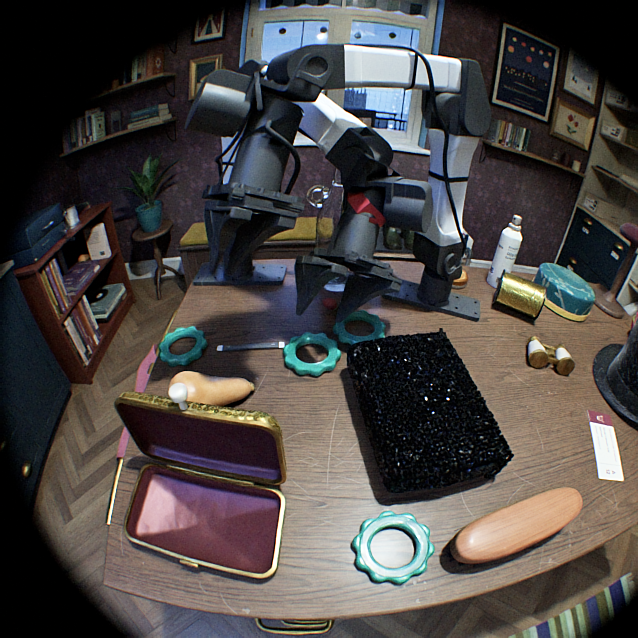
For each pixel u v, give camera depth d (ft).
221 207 0.917
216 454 1.099
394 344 1.563
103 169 5.052
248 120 0.879
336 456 1.308
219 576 0.879
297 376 1.599
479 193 6.865
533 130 5.624
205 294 2.025
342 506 1.151
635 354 1.483
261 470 1.116
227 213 0.953
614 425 1.494
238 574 0.900
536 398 1.617
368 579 0.946
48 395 3.604
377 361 1.437
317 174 6.314
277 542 0.941
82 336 4.494
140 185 5.132
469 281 2.424
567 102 4.860
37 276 3.013
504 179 6.595
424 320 2.008
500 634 2.598
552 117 5.275
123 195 5.686
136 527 0.917
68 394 4.334
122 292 6.003
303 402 1.490
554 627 2.519
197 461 1.103
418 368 1.430
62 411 4.088
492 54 4.326
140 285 7.068
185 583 0.826
